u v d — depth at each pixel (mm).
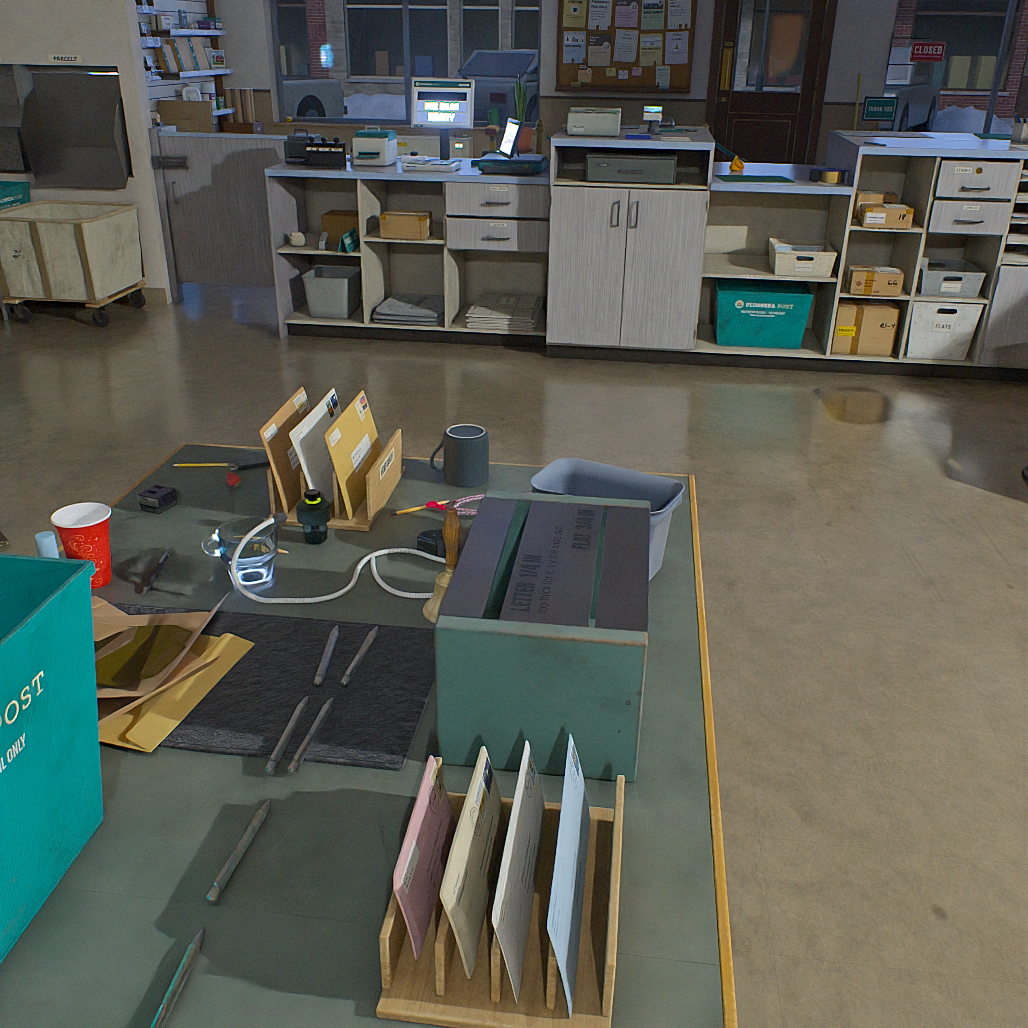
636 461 3983
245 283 6130
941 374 5027
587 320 5066
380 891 936
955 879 2013
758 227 5291
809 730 2442
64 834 936
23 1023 806
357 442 1690
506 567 1353
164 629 1256
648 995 838
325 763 1098
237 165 5823
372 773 1085
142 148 5777
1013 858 2068
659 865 970
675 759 1113
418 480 1802
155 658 1189
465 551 1171
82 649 917
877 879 2010
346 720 1162
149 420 4326
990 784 2273
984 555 3292
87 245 5408
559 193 4813
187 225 6019
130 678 1153
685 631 1354
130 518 1645
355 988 840
